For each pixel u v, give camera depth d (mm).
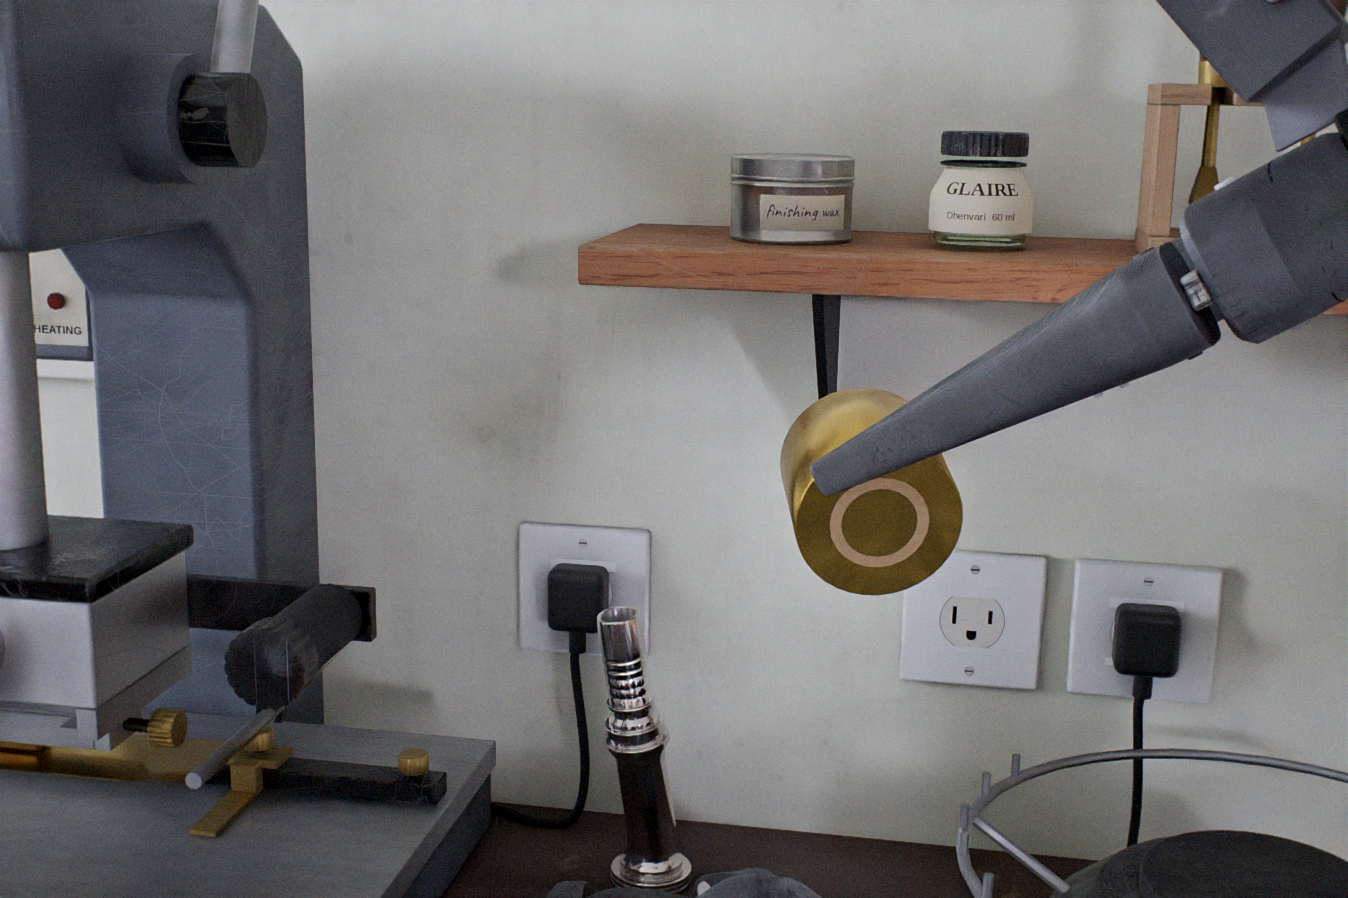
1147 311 433
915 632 971
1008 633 961
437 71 958
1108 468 938
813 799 1016
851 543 531
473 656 1036
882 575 537
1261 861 786
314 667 715
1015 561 950
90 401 1046
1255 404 915
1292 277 422
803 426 555
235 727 910
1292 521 926
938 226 824
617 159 950
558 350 982
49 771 746
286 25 968
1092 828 987
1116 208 906
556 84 947
